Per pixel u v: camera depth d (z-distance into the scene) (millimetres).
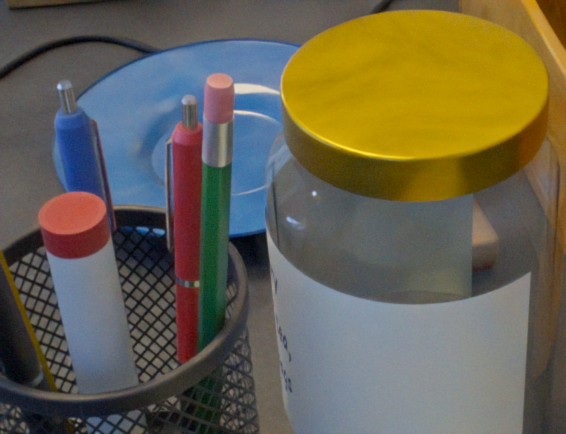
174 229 402
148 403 364
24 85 656
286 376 438
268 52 639
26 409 365
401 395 403
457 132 367
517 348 404
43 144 618
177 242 402
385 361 396
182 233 399
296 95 384
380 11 690
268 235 409
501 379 407
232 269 402
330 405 419
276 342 513
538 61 392
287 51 638
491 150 364
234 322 378
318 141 369
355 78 390
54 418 392
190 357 424
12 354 370
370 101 381
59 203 355
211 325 380
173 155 387
